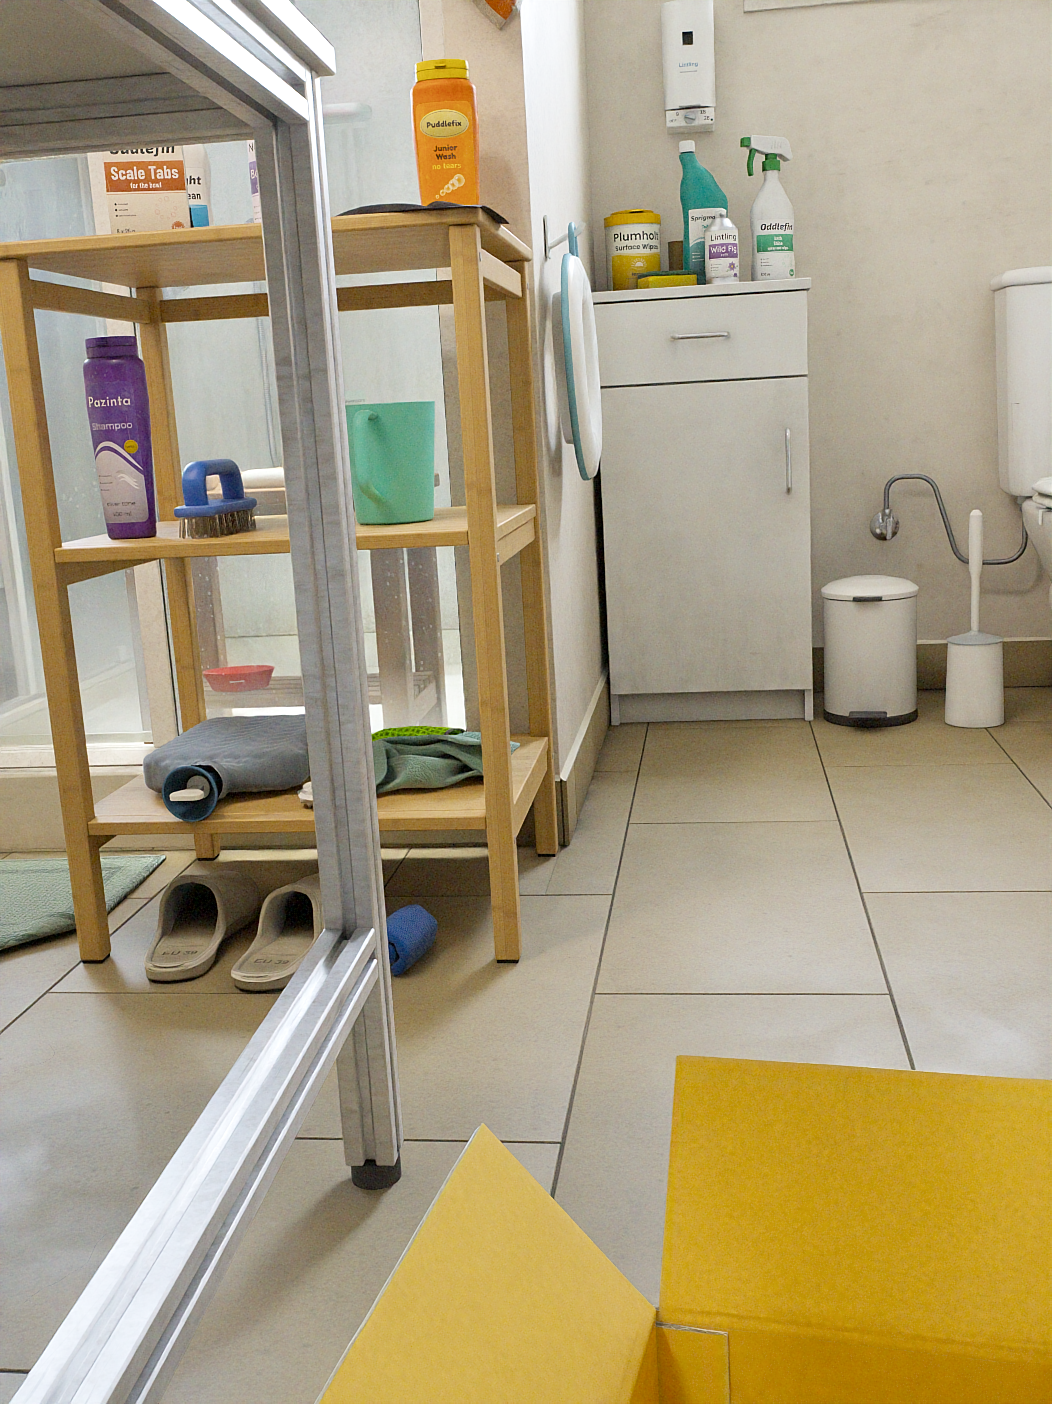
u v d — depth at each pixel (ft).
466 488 4.730
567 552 6.917
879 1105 2.279
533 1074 4.212
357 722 3.375
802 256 8.860
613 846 6.354
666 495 8.372
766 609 8.434
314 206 3.136
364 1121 3.623
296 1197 3.614
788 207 8.459
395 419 5.107
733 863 6.028
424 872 6.139
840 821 6.548
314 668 3.356
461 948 5.240
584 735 7.192
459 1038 4.484
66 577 5.145
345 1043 3.551
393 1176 3.646
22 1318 3.179
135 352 5.117
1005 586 9.115
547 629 6.229
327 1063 2.986
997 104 8.533
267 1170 2.546
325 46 3.133
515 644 6.262
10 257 4.760
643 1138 3.809
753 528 8.345
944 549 9.117
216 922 5.528
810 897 5.567
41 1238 3.493
